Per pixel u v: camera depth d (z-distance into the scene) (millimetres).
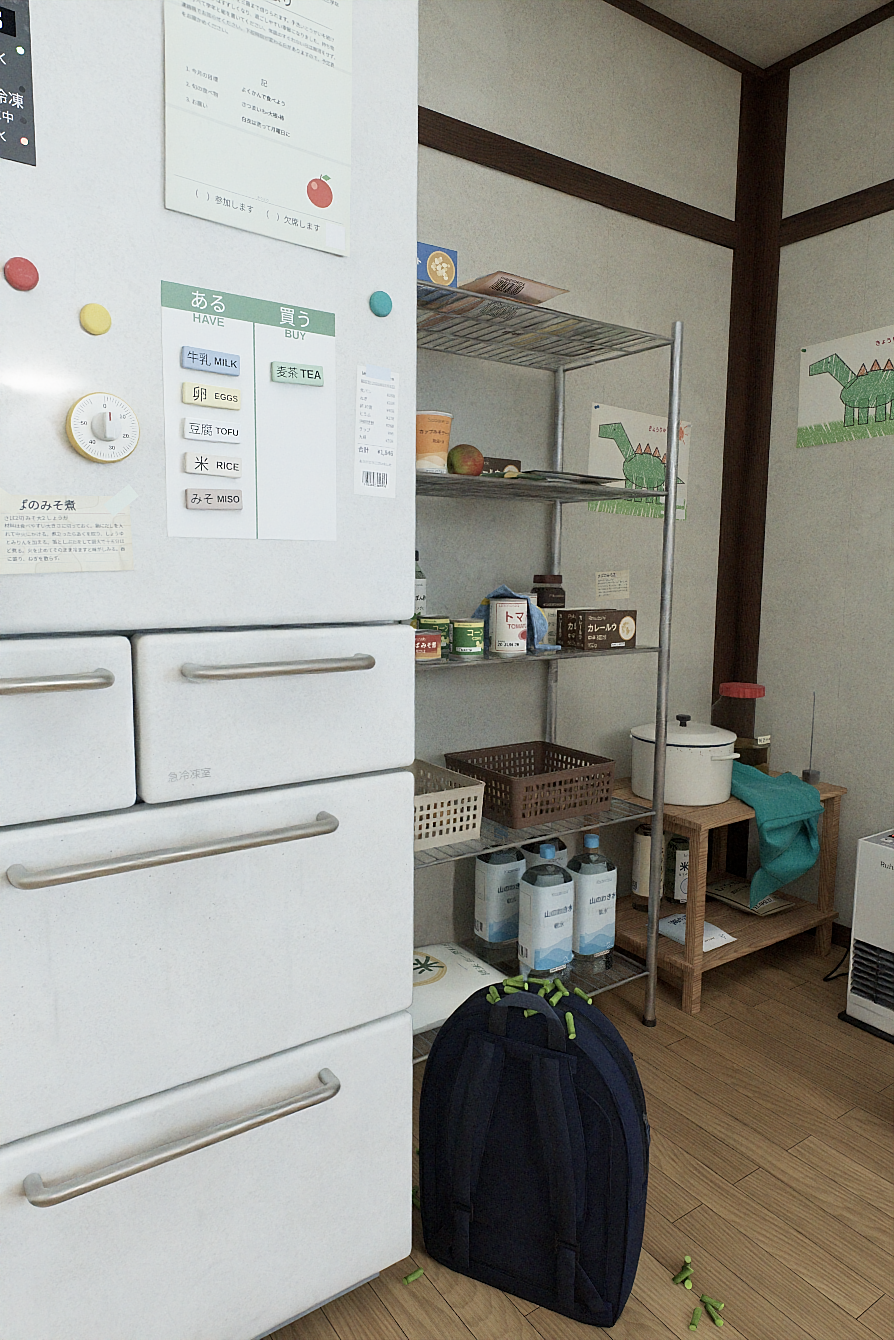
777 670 2471
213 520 933
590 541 2214
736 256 2404
